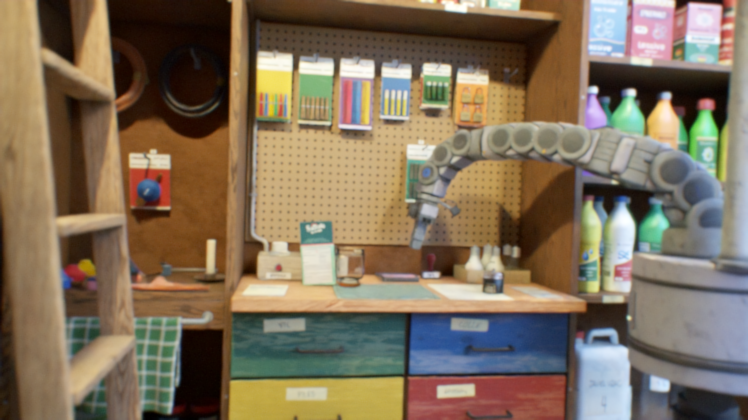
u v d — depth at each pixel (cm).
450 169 165.1
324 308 136.7
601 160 133.5
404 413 149.6
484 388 151.2
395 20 170.6
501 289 153.3
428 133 183.6
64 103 161.2
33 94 80.3
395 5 157.7
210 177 173.7
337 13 166.0
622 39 164.1
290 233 177.4
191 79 171.9
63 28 159.1
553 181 167.8
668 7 166.3
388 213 182.3
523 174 188.6
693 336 118.3
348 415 145.5
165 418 172.5
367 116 175.8
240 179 152.1
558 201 164.4
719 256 117.5
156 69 170.2
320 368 143.9
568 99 160.6
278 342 141.9
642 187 131.1
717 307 115.9
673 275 121.3
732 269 114.1
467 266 174.0
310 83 174.2
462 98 181.2
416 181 180.6
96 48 115.8
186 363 174.5
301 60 173.2
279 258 165.2
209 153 173.5
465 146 159.4
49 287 81.5
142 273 149.6
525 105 188.8
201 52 165.7
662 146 129.2
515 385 152.6
